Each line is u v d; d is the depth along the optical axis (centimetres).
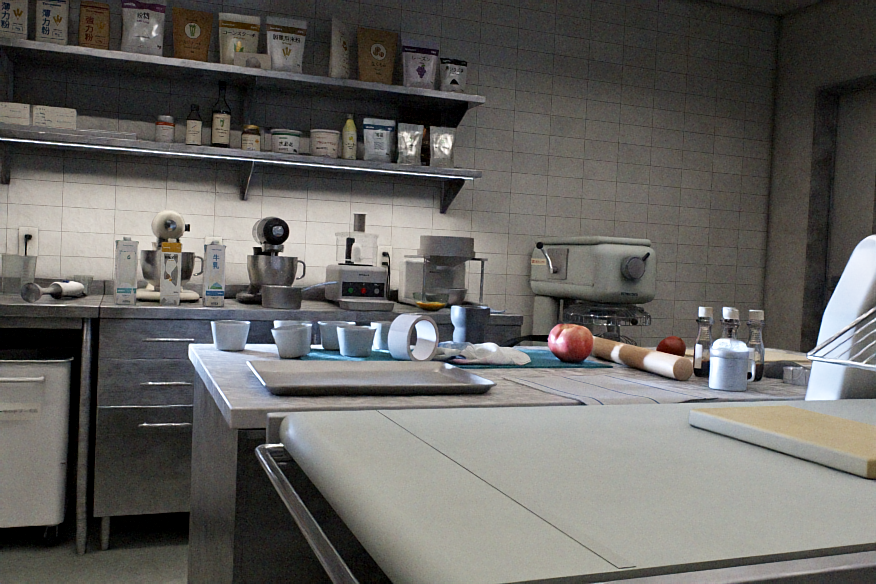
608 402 126.6
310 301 356.8
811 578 50.3
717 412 91.8
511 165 401.9
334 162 342.2
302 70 363.9
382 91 349.9
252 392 119.9
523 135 403.5
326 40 367.0
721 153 446.0
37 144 317.5
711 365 146.8
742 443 85.3
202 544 146.9
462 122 391.8
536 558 49.2
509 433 85.0
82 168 334.1
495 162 398.9
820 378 127.5
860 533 56.7
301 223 366.9
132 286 285.6
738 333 455.6
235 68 326.4
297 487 111.3
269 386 116.7
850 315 125.2
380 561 54.6
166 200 346.2
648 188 430.4
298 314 297.7
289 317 296.6
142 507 282.8
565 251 367.1
